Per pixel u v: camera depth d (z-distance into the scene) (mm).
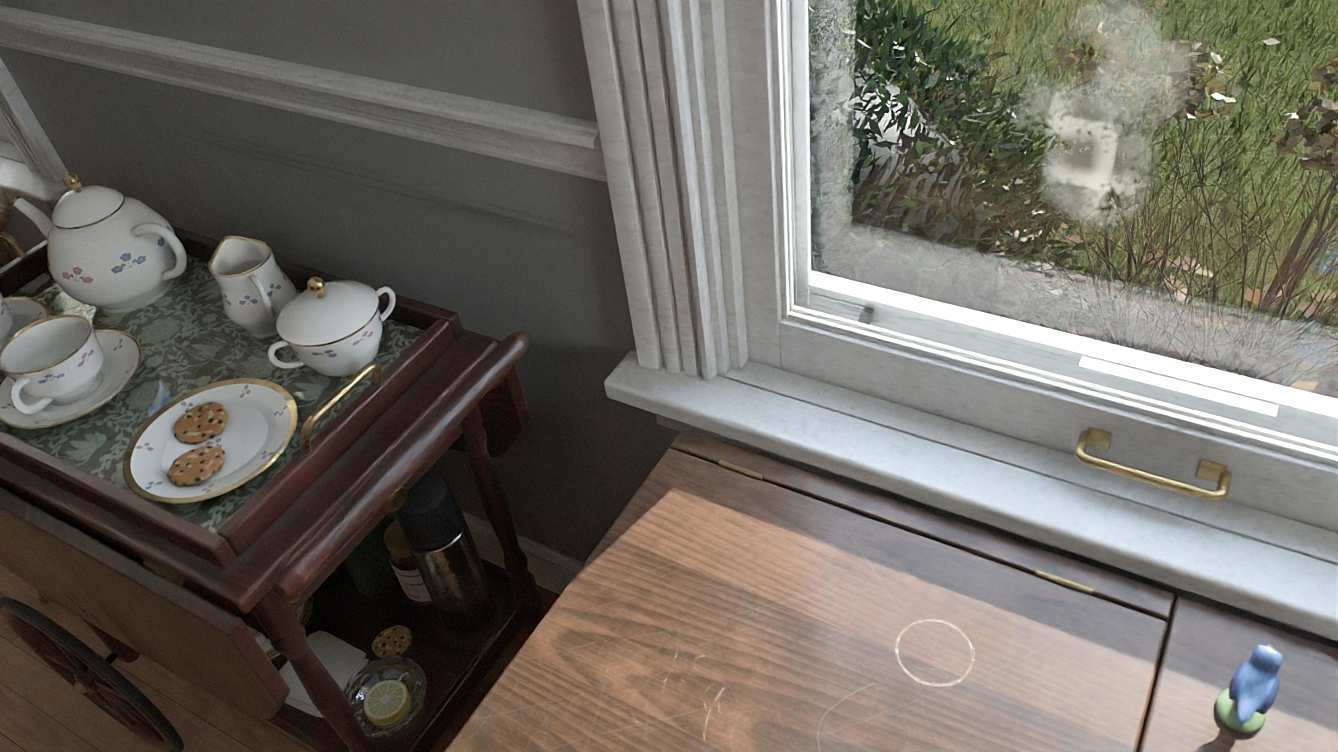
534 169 1065
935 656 872
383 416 1001
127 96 1386
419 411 1001
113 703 1513
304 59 1140
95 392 1050
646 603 943
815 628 904
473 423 1126
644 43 867
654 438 1276
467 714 1548
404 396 1020
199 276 1209
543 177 1066
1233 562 881
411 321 1088
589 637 922
